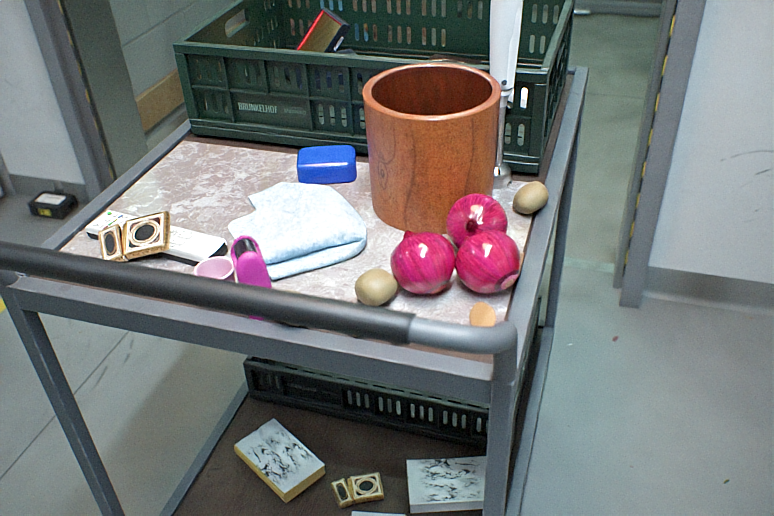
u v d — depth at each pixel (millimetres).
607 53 3812
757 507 1636
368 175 1140
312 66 1130
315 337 837
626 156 2933
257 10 1403
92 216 1071
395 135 923
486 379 774
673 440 1794
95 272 737
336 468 1512
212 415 1919
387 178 975
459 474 1454
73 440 1124
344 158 1114
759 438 1788
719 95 1837
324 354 828
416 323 654
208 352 2113
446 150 921
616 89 3450
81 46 2363
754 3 1692
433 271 851
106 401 1974
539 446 1795
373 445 1556
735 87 1814
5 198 2864
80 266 743
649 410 1873
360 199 1084
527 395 1652
